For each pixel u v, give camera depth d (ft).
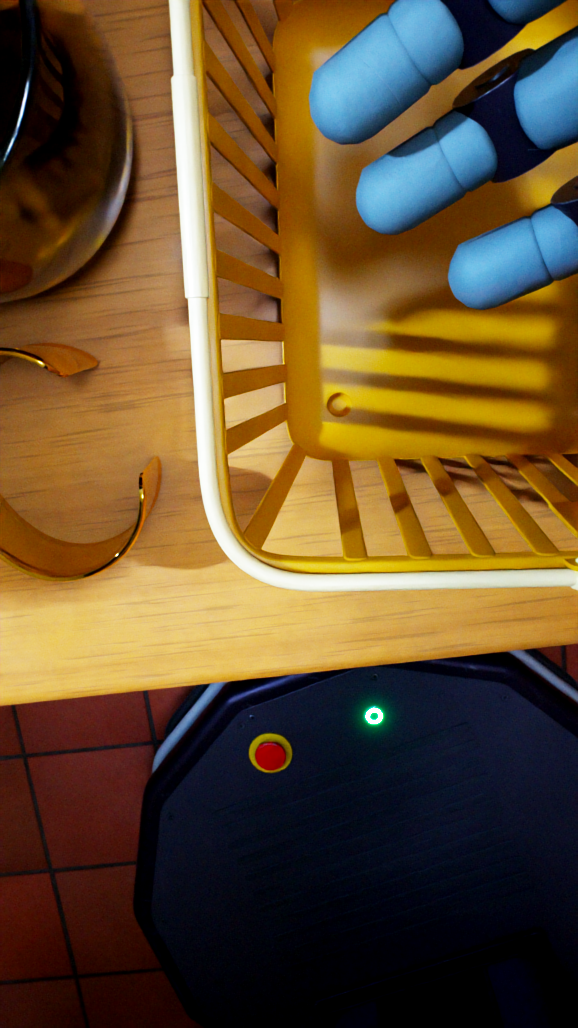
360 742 2.587
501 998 2.562
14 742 3.569
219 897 2.751
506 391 0.664
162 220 0.652
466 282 0.442
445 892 2.713
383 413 0.672
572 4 0.582
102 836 3.670
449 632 0.729
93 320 0.673
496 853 2.669
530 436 0.662
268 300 0.664
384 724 2.569
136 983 3.864
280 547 0.715
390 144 0.622
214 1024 2.886
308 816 2.657
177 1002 3.882
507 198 0.628
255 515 0.484
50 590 0.734
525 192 0.627
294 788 2.632
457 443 0.662
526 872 2.678
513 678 2.517
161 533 0.716
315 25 0.594
